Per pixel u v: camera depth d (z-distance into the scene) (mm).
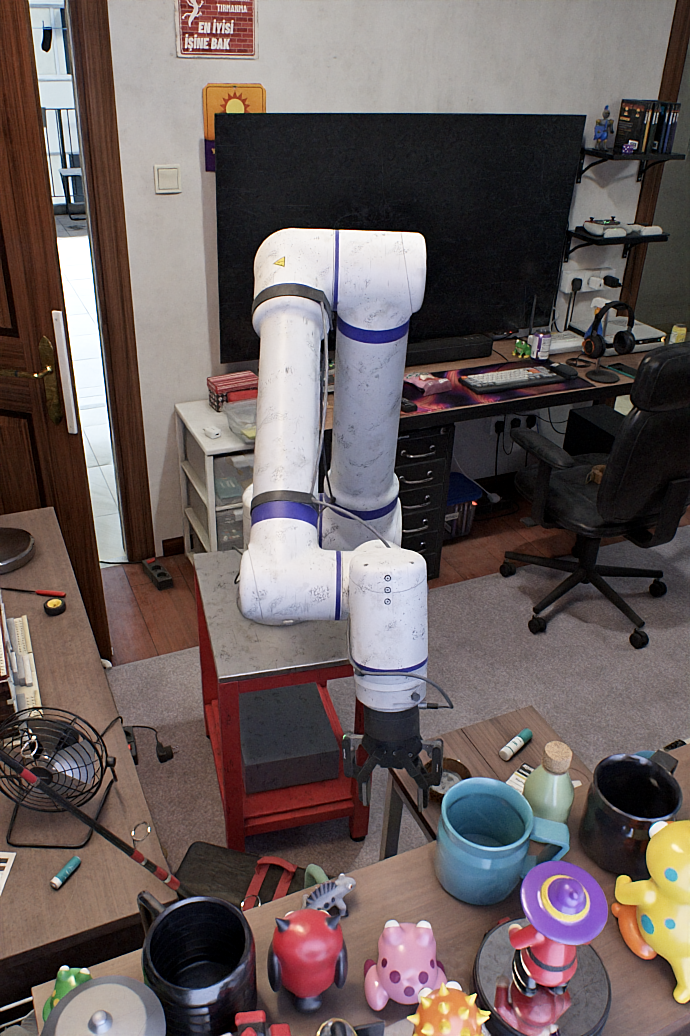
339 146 2625
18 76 1808
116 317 2681
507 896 793
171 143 2511
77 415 2222
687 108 5021
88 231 2612
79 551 2445
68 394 2171
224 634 1838
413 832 2140
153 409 2902
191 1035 641
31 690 1486
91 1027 544
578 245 3240
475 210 2945
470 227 2972
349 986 721
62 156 8316
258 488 1233
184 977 715
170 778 2261
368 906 789
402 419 2649
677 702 2594
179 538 3191
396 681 1067
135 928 1189
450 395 2813
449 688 2614
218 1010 630
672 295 5703
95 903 1139
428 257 2964
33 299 2072
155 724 2432
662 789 843
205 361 2898
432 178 2814
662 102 3017
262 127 2498
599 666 2731
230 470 3149
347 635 1128
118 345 2728
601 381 2975
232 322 2780
